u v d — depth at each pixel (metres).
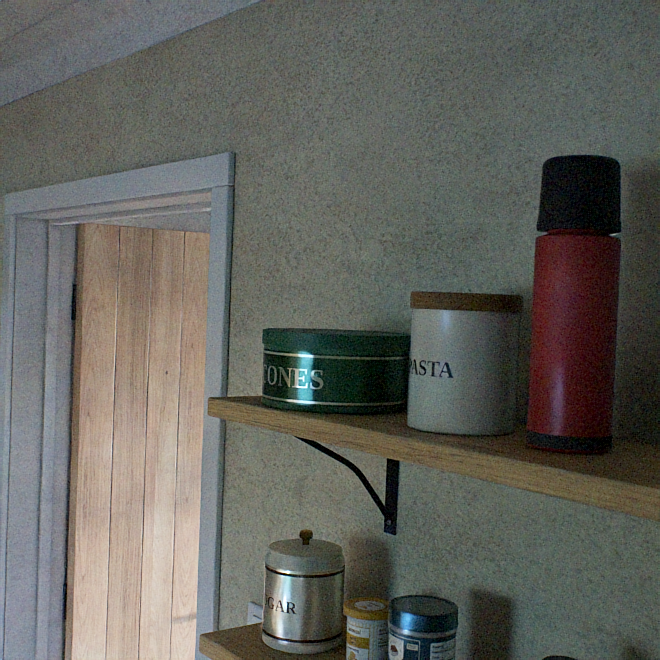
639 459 0.860
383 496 1.292
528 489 0.817
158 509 2.647
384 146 1.300
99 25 1.962
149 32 1.839
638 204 0.983
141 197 1.864
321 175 1.412
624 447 0.932
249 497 1.554
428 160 1.231
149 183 1.818
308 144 1.439
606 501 0.754
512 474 0.831
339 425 1.025
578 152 1.044
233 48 1.612
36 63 2.269
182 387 2.675
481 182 1.157
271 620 1.211
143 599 2.631
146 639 2.643
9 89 2.454
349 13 1.365
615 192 0.879
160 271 2.617
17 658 2.474
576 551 1.038
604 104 1.018
